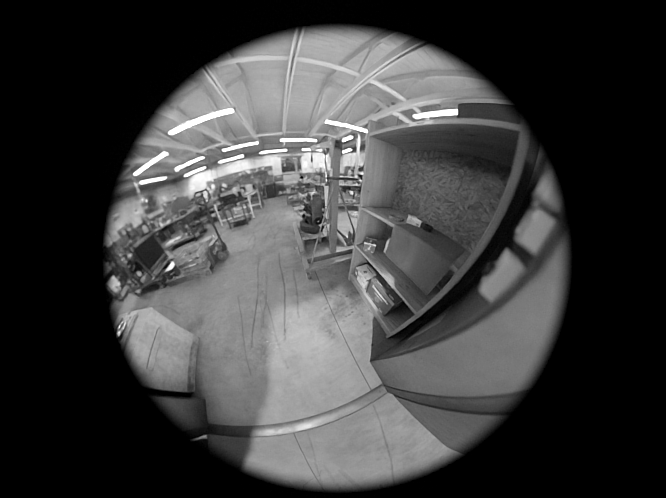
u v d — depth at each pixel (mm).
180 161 1371
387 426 294
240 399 346
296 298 1160
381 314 938
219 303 947
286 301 1119
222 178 4045
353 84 775
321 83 1303
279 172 5491
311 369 656
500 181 184
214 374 409
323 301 1158
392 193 857
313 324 959
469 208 387
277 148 4532
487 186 255
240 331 784
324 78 1113
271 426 256
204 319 747
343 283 1357
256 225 2642
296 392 502
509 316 67
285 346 773
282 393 477
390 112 1404
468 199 376
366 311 1083
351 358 739
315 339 853
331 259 1689
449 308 478
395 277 764
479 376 84
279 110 2138
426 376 240
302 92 1560
